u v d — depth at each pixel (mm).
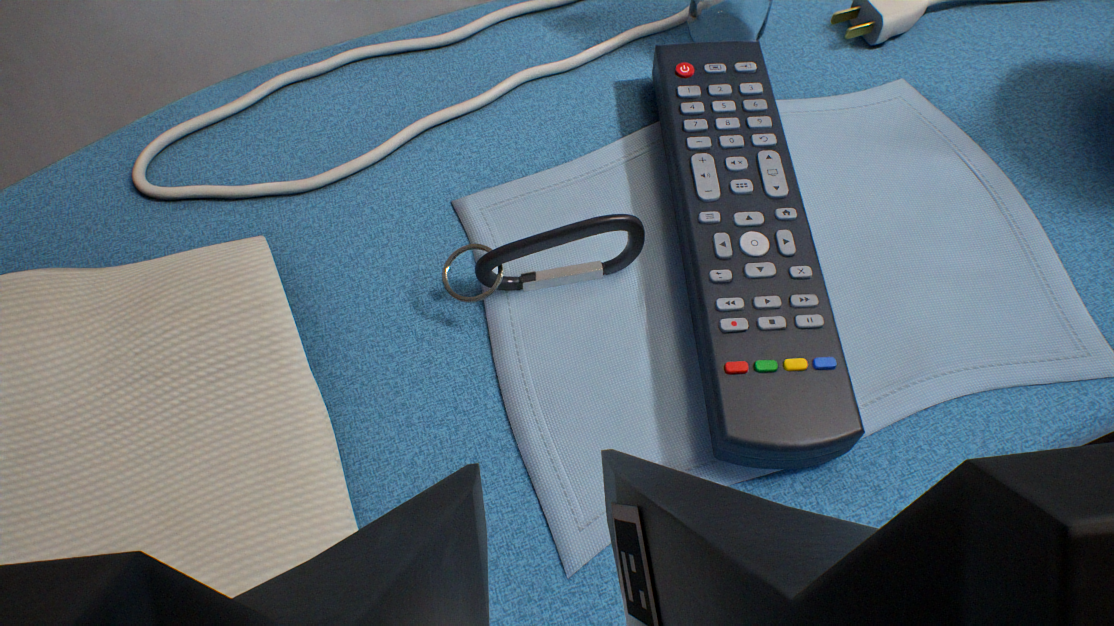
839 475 290
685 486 81
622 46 412
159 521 276
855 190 357
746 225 317
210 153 379
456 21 425
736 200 325
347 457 298
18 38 418
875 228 346
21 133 462
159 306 300
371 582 61
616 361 315
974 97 388
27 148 472
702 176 330
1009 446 294
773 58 405
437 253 346
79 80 450
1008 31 412
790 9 424
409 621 64
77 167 377
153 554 269
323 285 338
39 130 465
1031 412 301
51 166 379
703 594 66
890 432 298
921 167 363
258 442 290
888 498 285
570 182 363
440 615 73
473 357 319
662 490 80
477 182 366
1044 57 401
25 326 297
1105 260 336
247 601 59
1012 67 398
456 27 422
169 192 360
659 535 76
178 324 296
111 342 298
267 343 298
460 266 342
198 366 294
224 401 294
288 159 376
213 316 297
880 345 316
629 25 420
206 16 448
